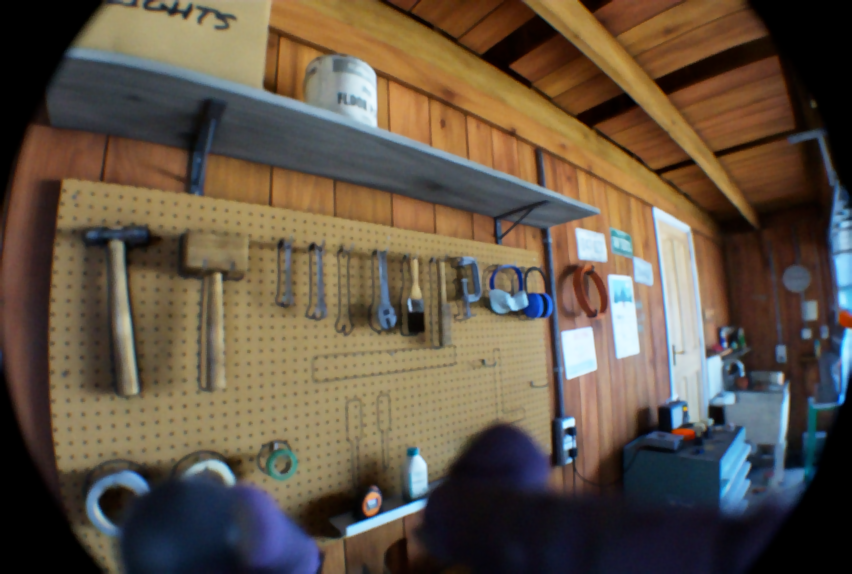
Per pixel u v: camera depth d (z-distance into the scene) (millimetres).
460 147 1332
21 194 559
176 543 206
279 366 822
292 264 868
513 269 1336
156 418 658
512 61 1527
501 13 1252
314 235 912
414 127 1202
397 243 1070
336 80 790
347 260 961
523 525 221
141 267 673
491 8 1229
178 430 679
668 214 2759
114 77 510
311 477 833
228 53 598
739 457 1690
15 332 537
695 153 1981
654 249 2491
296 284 869
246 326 788
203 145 754
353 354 940
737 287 3985
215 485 253
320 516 833
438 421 1087
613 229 2074
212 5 585
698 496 1528
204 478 254
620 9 1212
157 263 692
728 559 125
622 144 2270
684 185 2981
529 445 347
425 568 1025
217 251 711
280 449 758
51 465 544
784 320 3589
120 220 656
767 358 3703
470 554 244
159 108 613
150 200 694
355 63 811
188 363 707
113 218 649
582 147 1970
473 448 351
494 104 1466
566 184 1793
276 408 806
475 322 1235
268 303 823
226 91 592
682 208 3134
